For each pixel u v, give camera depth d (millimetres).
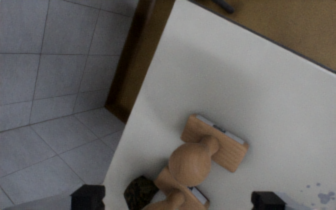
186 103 225
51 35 760
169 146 246
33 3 659
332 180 174
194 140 209
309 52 795
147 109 251
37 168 752
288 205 88
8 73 716
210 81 208
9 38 660
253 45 183
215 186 227
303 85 171
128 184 290
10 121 820
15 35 669
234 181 215
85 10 810
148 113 251
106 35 960
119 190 301
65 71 893
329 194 177
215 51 200
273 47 176
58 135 918
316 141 174
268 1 828
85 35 872
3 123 802
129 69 1209
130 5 973
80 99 1055
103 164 889
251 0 855
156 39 1096
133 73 1207
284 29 820
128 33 1061
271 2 824
